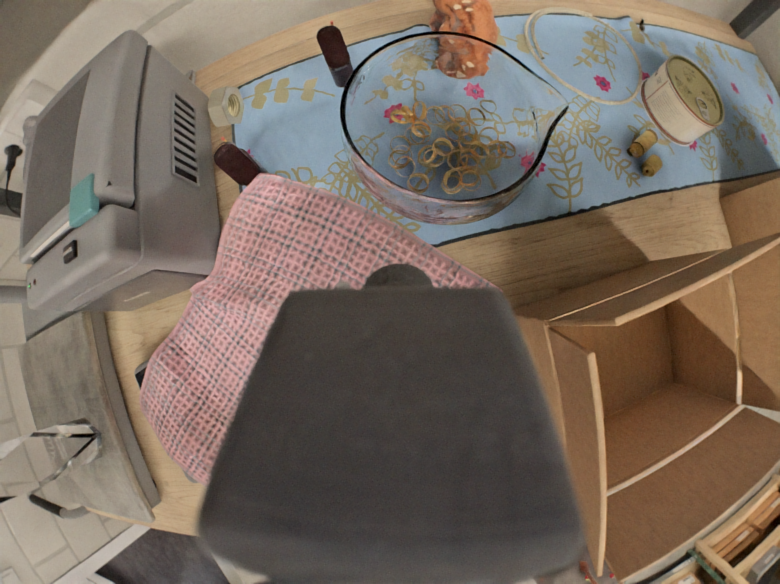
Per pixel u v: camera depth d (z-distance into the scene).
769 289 0.121
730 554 0.692
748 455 0.108
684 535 0.096
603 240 0.283
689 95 0.207
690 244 0.267
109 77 0.166
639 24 0.266
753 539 0.631
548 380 0.197
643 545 0.110
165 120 0.237
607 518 0.147
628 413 0.257
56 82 0.231
